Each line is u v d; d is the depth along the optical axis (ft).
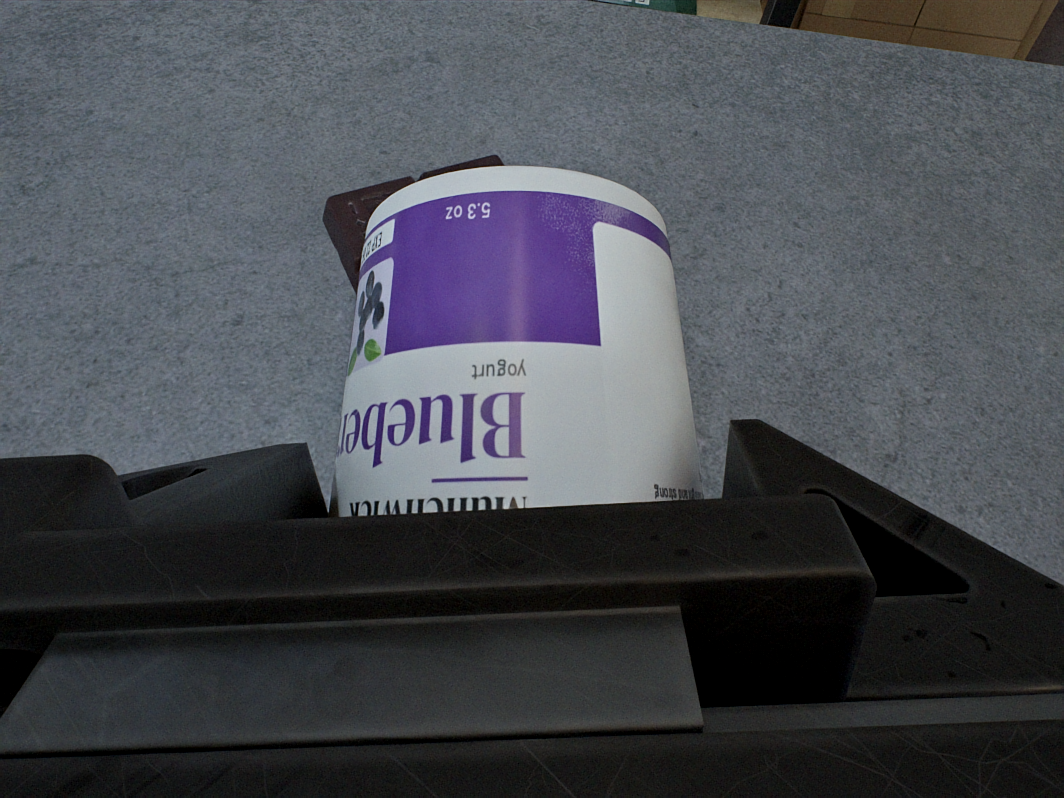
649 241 0.361
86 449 0.797
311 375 0.875
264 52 1.190
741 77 1.288
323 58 1.198
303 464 0.337
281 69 1.172
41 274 0.913
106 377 0.846
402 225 0.349
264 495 0.292
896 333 1.005
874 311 1.023
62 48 1.145
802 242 1.082
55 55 1.134
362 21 1.262
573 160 1.127
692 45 1.325
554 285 0.323
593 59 1.272
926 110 1.292
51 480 0.184
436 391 0.314
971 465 0.903
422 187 0.348
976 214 1.156
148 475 0.278
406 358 0.326
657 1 3.111
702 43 1.332
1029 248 1.126
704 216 1.090
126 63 1.141
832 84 1.305
